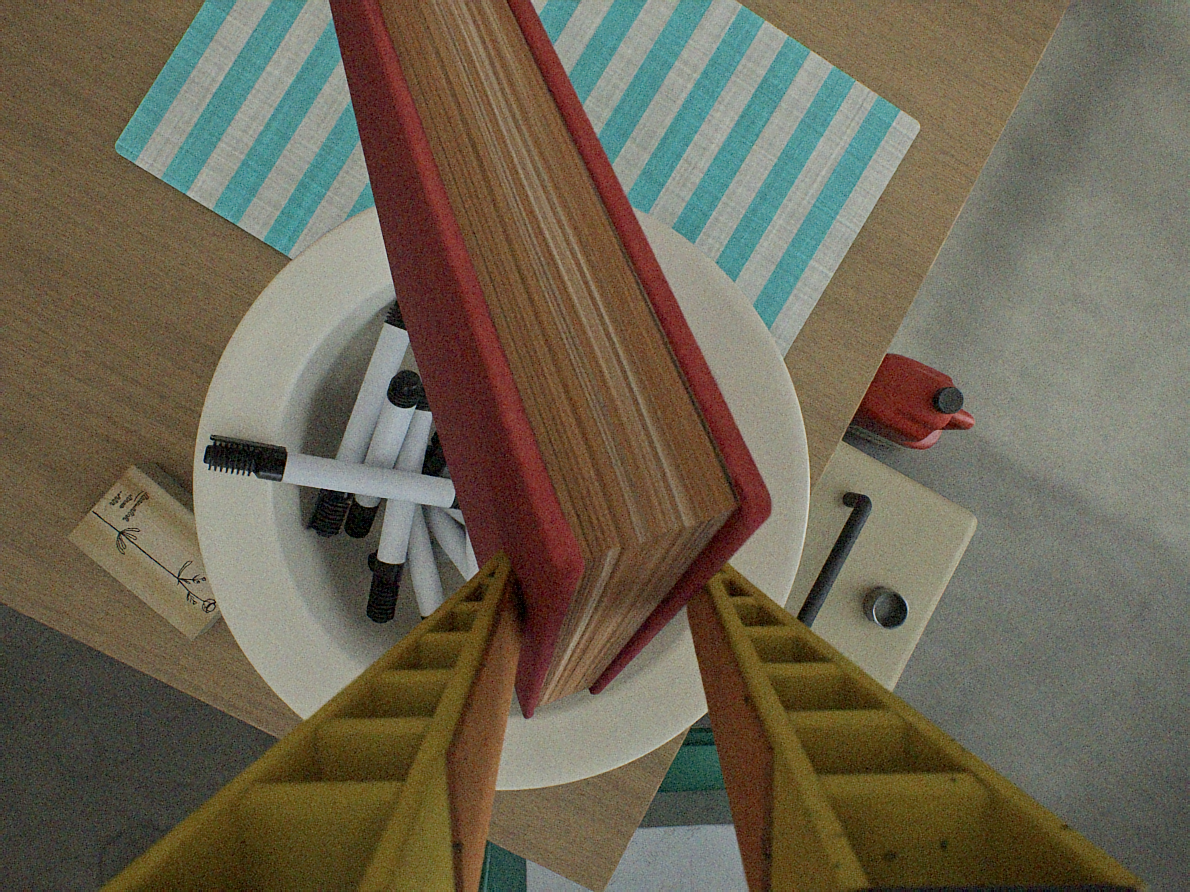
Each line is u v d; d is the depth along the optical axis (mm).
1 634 1281
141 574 453
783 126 501
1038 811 69
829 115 503
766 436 386
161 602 454
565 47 490
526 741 387
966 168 515
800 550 386
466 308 105
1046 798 1420
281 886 76
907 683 1398
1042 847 67
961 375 1399
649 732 386
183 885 68
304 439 417
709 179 498
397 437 388
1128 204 1419
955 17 513
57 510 474
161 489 454
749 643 108
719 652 114
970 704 1407
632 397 106
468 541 414
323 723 89
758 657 103
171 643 480
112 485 476
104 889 62
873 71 509
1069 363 1414
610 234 115
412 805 72
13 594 473
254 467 364
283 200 478
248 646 372
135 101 475
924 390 1134
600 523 98
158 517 454
